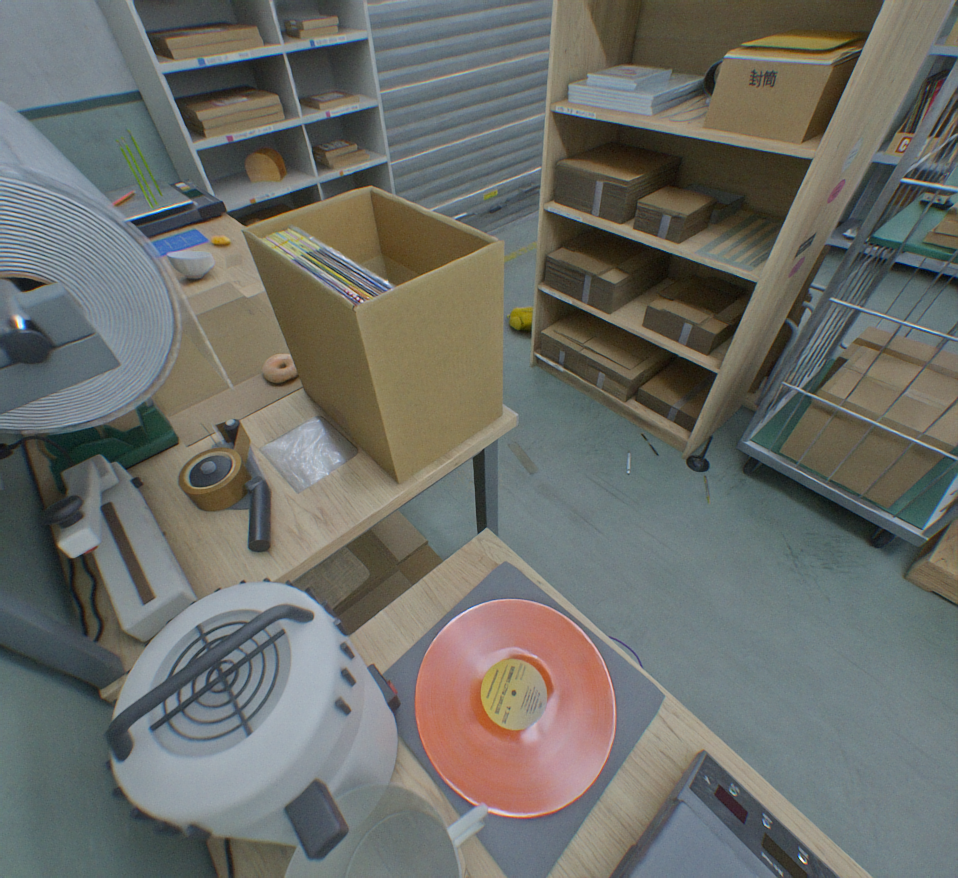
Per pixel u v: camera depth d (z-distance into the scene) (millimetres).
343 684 437
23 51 1677
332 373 754
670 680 1399
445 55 2609
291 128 2102
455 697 703
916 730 1288
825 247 1638
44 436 762
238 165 2261
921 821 1162
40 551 716
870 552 1644
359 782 518
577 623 771
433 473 816
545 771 635
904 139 2568
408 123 2668
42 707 500
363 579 1395
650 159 1705
